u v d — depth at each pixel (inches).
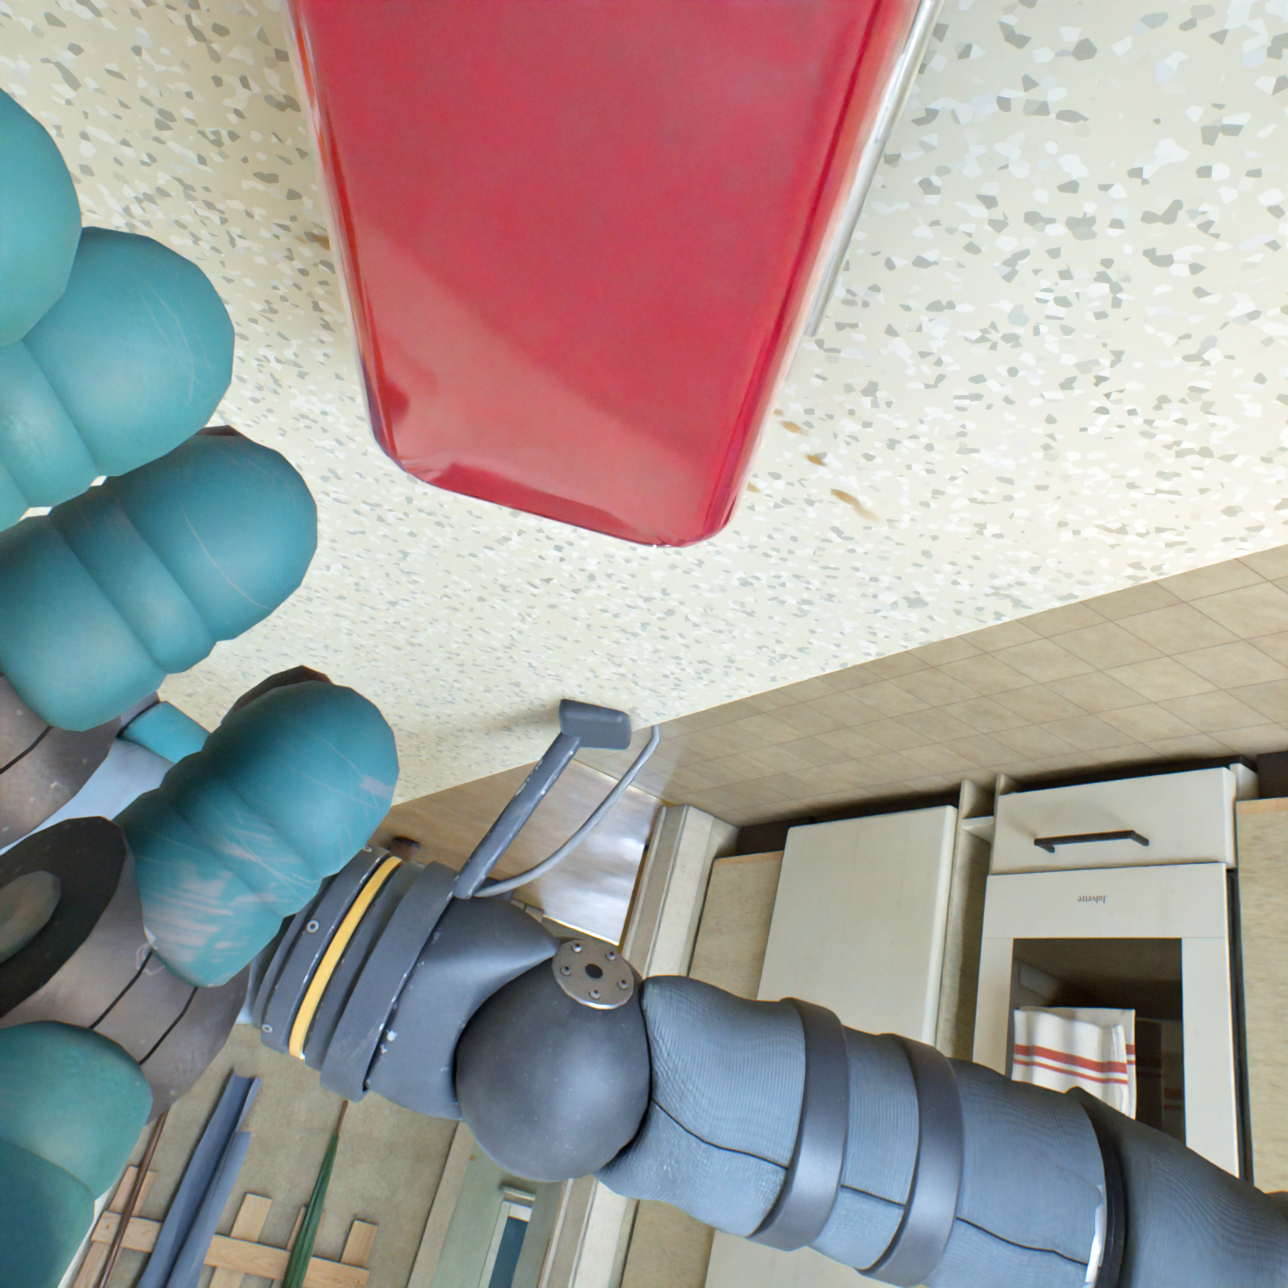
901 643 11.25
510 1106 13.46
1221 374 7.15
